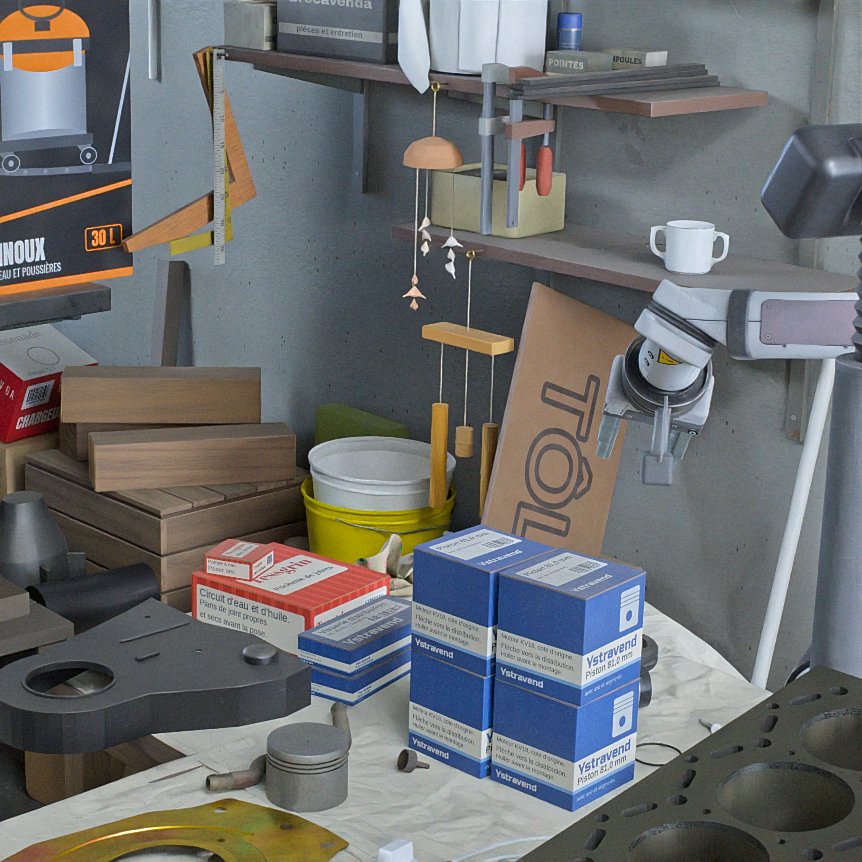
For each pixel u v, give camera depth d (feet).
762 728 4.141
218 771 6.558
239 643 7.262
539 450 11.150
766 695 7.312
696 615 11.839
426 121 12.746
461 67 11.083
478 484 12.982
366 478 12.738
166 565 13.128
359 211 13.349
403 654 7.367
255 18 12.316
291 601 7.484
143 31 14.699
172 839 5.966
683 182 11.348
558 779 6.375
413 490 11.940
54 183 11.953
